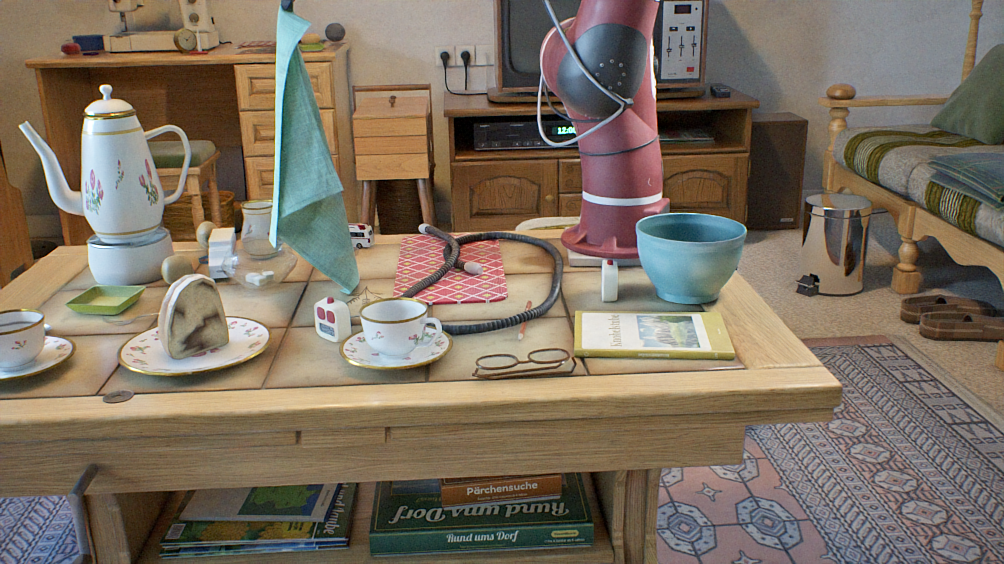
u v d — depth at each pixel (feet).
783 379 3.732
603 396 3.639
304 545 4.754
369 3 12.057
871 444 6.904
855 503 6.172
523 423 3.696
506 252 5.411
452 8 12.130
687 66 10.924
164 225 11.633
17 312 4.036
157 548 4.800
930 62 12.676
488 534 4.667
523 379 3.782
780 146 11.986
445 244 5.539
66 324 4.472
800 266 10.190
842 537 5.818
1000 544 5.717
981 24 12.547
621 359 3.952
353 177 12.505
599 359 3.957
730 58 12.520
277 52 4.358
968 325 8.676
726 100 11.063
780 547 5.734
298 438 3.701
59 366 4.005
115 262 4.927
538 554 4.685
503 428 3.699
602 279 4.632
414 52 12.283
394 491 4.993
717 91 11.271
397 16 12.127
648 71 5.002
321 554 4.723
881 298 9.854
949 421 7.215
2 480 3.797
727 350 3.946
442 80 12.418
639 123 5.042
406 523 4.707
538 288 4.816
